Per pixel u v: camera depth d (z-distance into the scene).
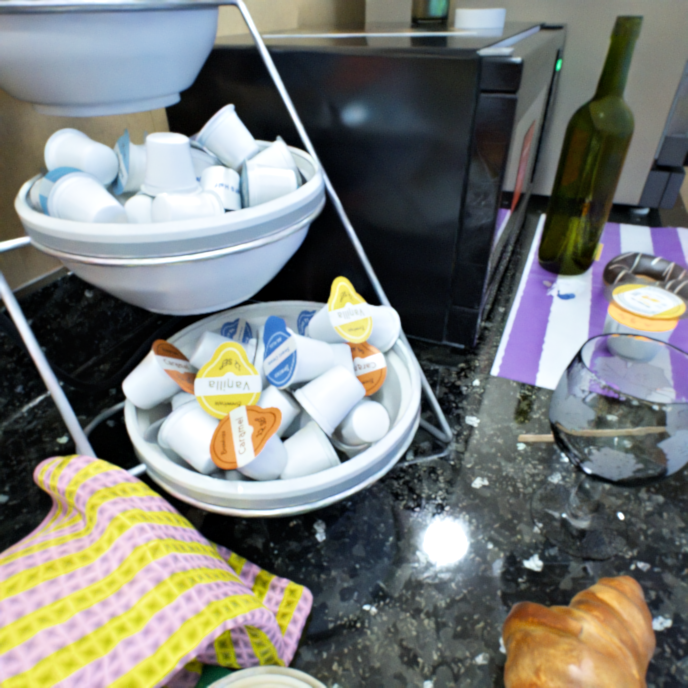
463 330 0.503
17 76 0.306
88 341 0.528
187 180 0.295
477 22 0.607
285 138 0.470
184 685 0.266
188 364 0.333
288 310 0.426
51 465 0.291
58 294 0.482
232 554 0.316
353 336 0.328
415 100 0.404
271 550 0.347
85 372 0.518
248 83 0.455
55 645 0.198
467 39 0.450
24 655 0.193
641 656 0.258
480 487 0.389
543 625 0.254
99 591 0.221
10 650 0.194
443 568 0.334
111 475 0.273
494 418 0.453
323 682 0.279
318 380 0.298
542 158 0.867
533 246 0.761
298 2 0.779
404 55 0.390
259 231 0.284
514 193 0.559
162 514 0.274
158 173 0.287
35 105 0.350
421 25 0.700
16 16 0.273
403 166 0.438
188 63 0.344
